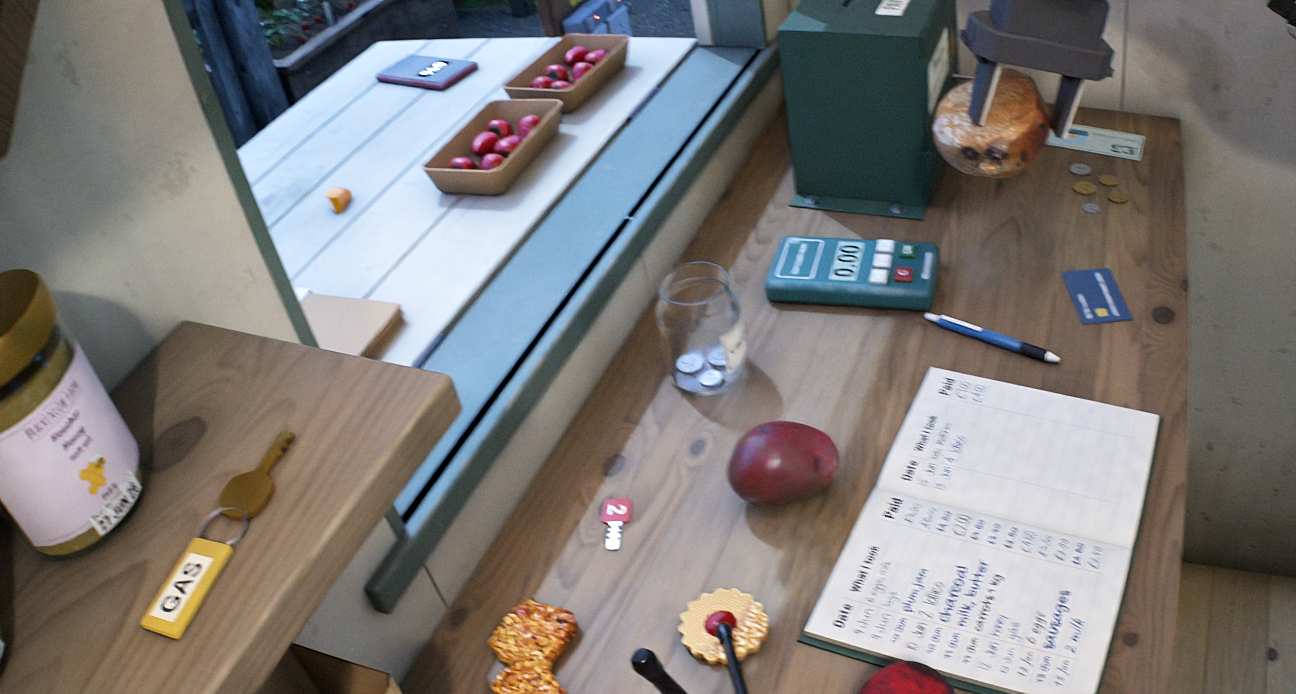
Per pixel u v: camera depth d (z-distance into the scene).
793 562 0.762
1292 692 1.405
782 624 0.718
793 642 0.704
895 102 1.040
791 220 1.130
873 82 1.035
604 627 0.741
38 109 0.395
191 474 0.398
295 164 1.240
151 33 0.450
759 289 1.039
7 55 0.298
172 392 0.448
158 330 0.487
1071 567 0.693
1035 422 0.816
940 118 0.797
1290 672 1.436
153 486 0.396
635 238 0.976
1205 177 1.226
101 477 0.360
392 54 1.494
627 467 0.871
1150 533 0.714
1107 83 1.211
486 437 0.782
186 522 0.376
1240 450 1.472
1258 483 1.494
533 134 1.094
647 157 1.089
